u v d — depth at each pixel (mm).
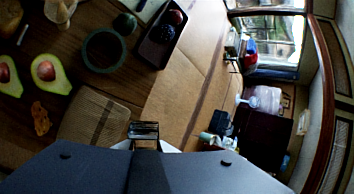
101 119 223
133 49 275
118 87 275
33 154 433
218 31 1881
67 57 172
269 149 2436
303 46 1512
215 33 1817
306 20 967
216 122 2117
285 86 3006
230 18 2189
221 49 2056
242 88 3584
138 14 253
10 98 82
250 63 1982
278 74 2655
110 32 187
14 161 268
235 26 2352
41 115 144
